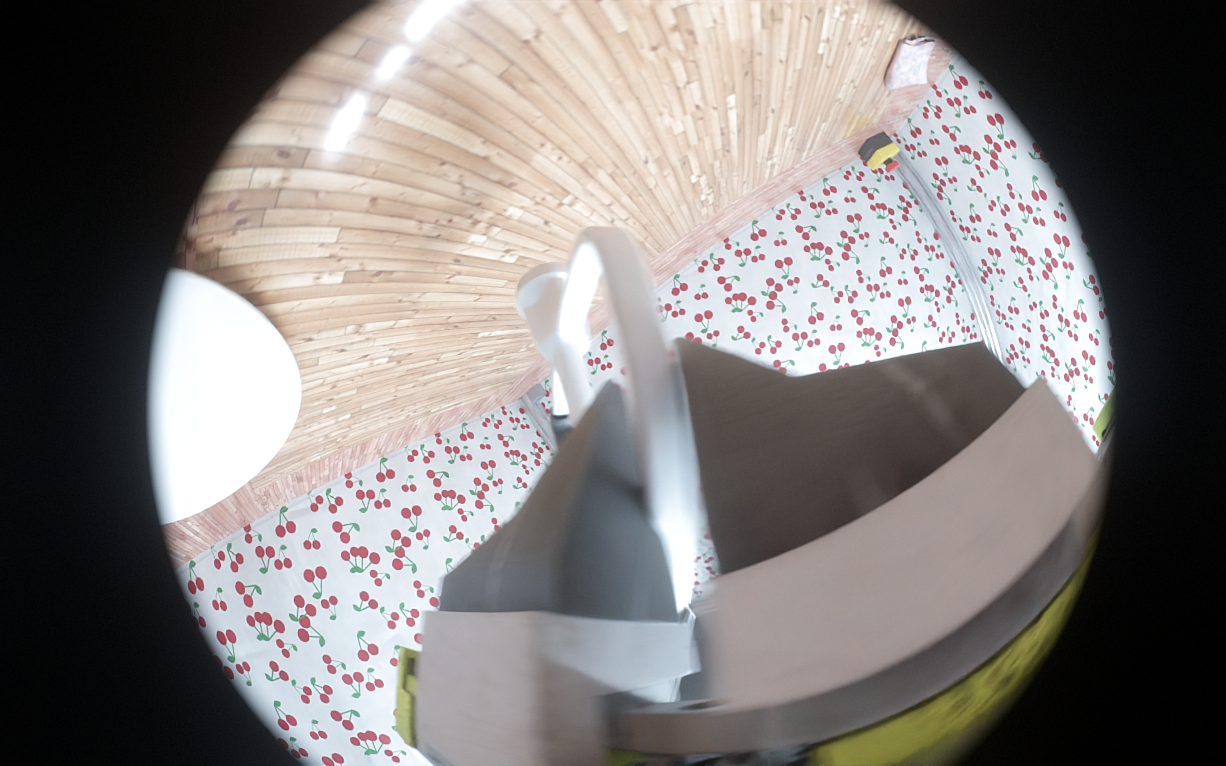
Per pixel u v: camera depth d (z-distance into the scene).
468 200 0.149
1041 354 0.195
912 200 0.381
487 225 0.185
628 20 0.062
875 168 0.357
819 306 0.556
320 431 0.217
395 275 0.159
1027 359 0.251
